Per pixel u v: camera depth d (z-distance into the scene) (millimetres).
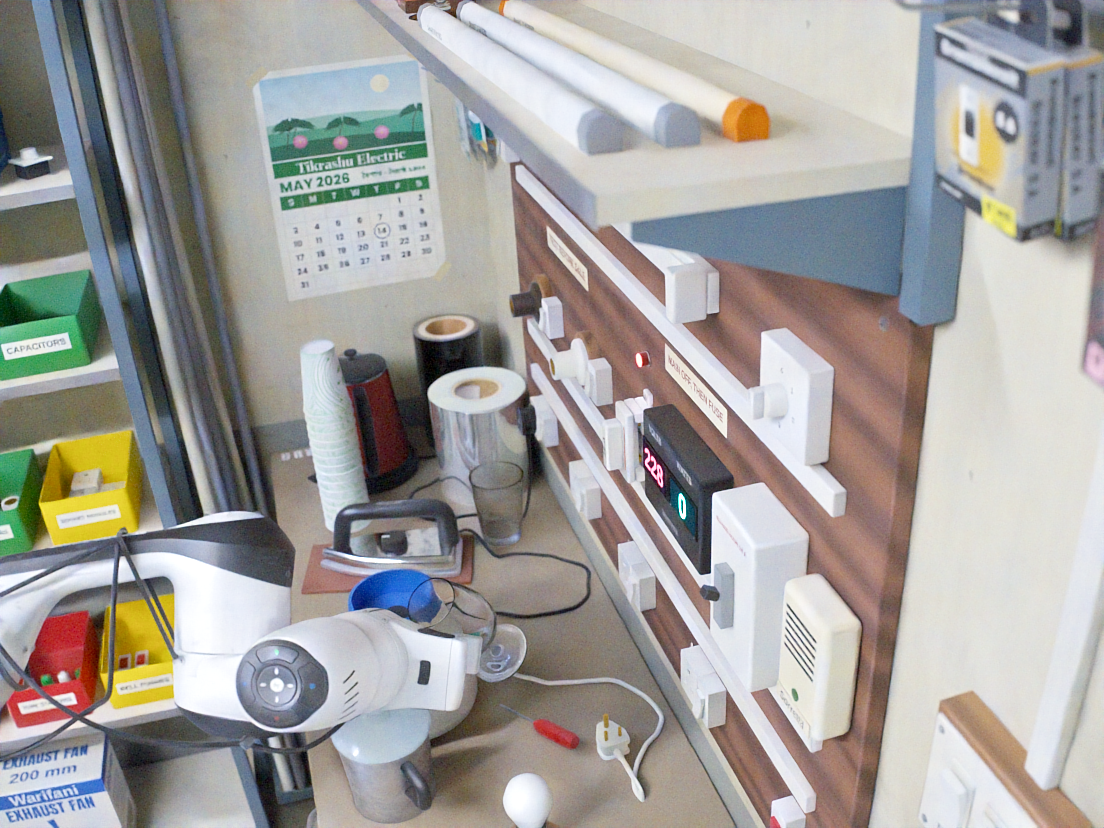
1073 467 584
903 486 745
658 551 1319
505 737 1429
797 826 1010
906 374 703
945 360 689
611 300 1316
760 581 896
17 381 1654
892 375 718
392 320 2100
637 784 1329
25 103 1726
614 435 1237
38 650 2130
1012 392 626
